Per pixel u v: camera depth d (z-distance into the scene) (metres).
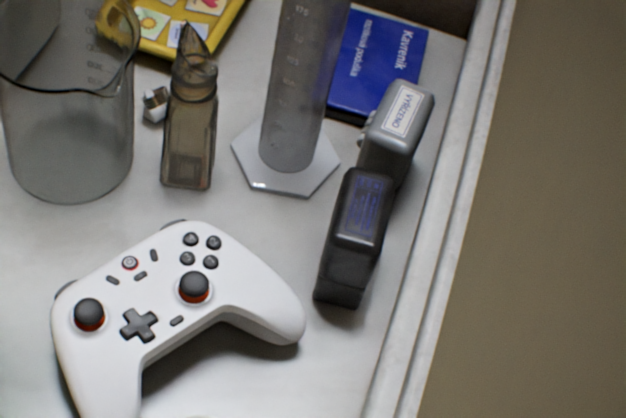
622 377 0.174
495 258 0.383
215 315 0.578
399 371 0.513
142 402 0.590
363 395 0.605
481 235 0.448
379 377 0.512
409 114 0.629
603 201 0.233
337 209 0.587
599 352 0.195
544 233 0.298
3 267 0.629
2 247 0.637
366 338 0.626
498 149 0.486
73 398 0.551
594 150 0.260
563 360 0.223
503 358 0.299
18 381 0.589
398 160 0.623
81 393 0.545
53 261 0.635
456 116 0.610
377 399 0.504
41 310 0.615
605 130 0.253
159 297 0.573
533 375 0.250
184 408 0.590
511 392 0.270
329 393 0.604
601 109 0.265
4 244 0.638
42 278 0.627
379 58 0.735
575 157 0.284
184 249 0.592
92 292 0.571
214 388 0.599
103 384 0.546
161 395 0.593
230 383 0.601
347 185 0.595
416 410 0.465
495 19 0.663
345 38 0.742
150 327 0.565
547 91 0.378
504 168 0.441
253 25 0.762
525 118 0.420
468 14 0.816
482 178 0.517
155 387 0.595
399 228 0.673
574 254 0.247
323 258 0.596
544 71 0.402
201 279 0.571
